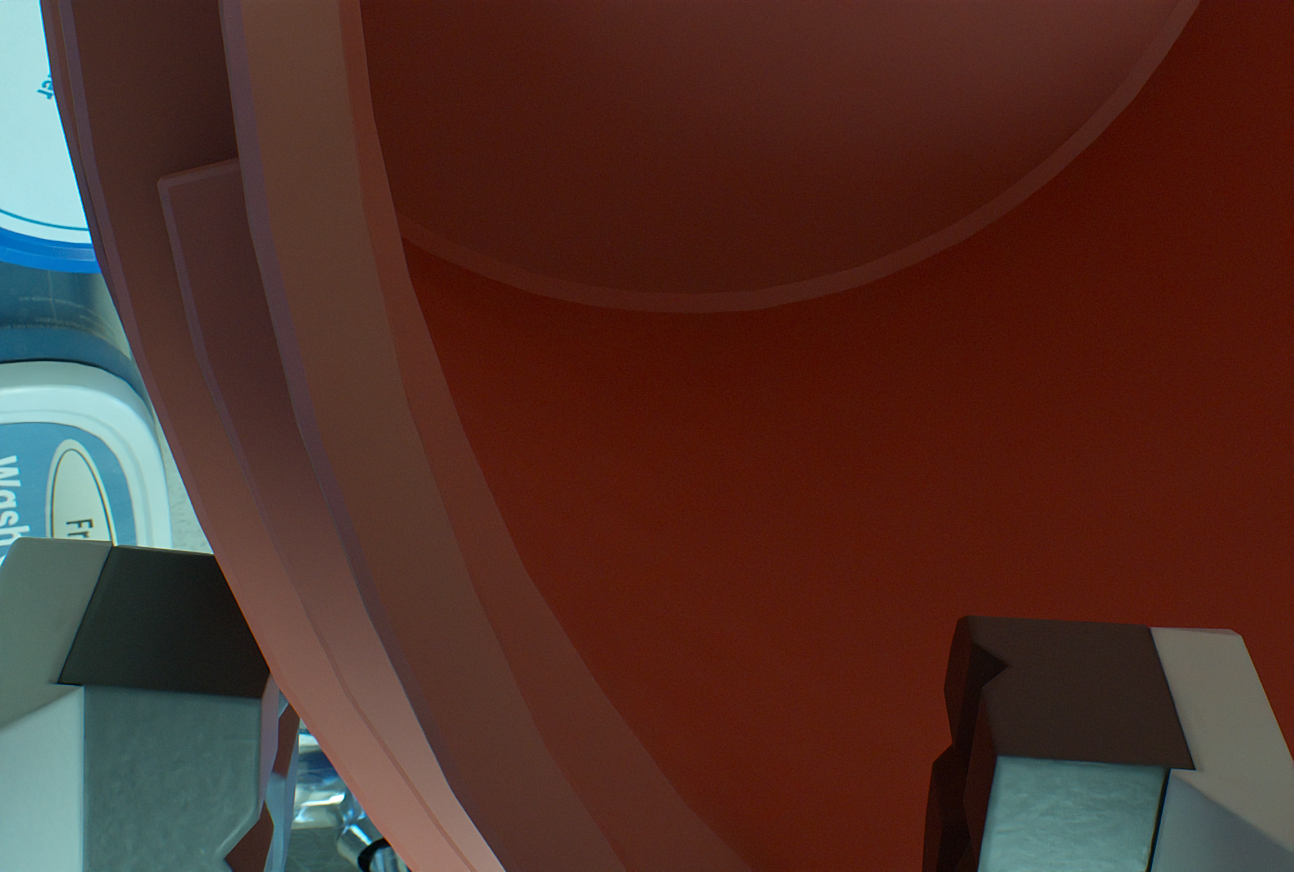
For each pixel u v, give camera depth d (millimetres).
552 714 125
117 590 132
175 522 869
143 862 127
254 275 115
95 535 710
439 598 107
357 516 105
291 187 101
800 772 176
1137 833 128
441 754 109
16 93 571
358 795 129
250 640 129
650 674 169
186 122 118
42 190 595
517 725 109
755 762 169
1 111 574
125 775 126
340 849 904
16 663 124
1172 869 127
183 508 865
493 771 109
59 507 698
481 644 108
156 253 119
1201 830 125
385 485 105
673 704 166
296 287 102
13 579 132
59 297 690
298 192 101
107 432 680
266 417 118
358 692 122
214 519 123
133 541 716
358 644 121
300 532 119
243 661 127
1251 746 129
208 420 122
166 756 125
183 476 122
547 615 127
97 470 690
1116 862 129
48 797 123
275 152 100
